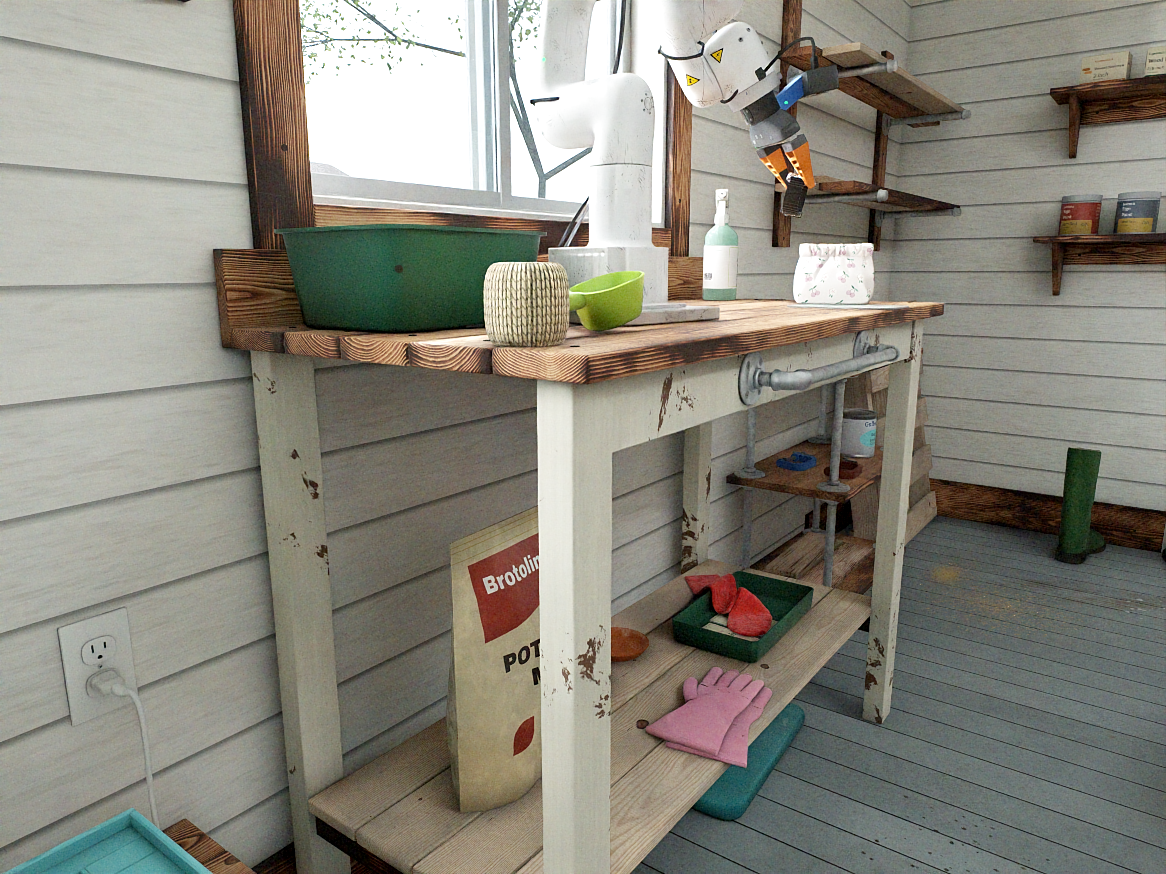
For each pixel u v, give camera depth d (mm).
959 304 2902
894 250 3004
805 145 1136
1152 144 2496
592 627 739
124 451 882
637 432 769
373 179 1167
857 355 1246
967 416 2950
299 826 1074
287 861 1110
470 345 717
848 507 2924
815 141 2303
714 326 933
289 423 961
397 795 1057
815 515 2529
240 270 936
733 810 1370
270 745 1081
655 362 712
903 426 1534
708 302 1575
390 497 1196
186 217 905
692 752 1144
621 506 1713
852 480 2029
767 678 1355
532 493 1465
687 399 840
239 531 1005
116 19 823
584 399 685
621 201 983
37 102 777
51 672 851
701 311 1021
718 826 1363
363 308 854
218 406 963
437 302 865
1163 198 2502
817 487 1958
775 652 1446
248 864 1077
